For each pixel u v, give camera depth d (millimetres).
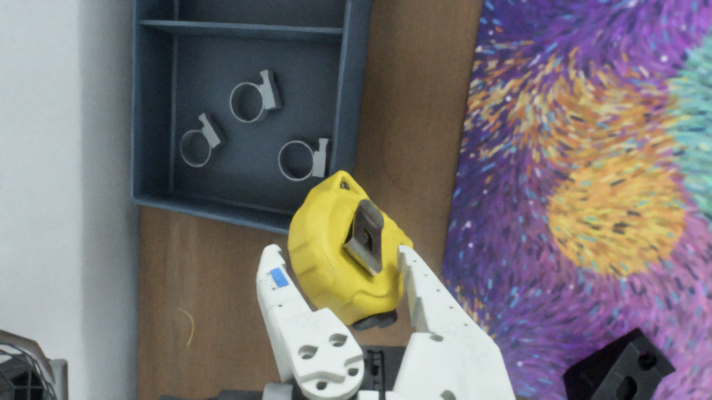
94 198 341
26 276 300
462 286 279
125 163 363
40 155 296
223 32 286
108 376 383
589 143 244
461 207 272
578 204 250
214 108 318
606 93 238
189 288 353
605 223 247
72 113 312
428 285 176
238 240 331
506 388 131
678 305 241
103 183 346
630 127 236
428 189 278
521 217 261
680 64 225
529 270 264
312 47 287
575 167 248
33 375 264
